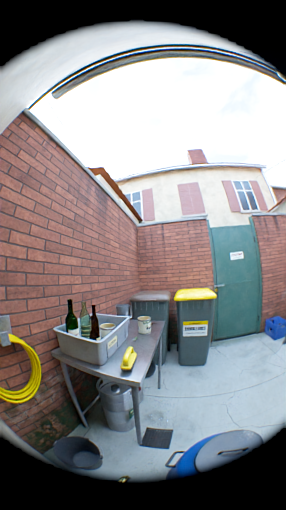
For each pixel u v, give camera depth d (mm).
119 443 268
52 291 673
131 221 2234
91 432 345
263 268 1716
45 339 542
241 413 304
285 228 1605
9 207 434
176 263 2239
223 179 4341
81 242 987
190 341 1354
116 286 1494
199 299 1376
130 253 2051
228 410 413
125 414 465
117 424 421
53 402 373
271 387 374
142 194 5257
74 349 524
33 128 449
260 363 820
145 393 907
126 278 1805
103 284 1236
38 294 576
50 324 606
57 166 723
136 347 684
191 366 1289
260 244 1792
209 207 4398
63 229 809
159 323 1086
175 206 4804
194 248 2182
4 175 373
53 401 378
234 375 852
